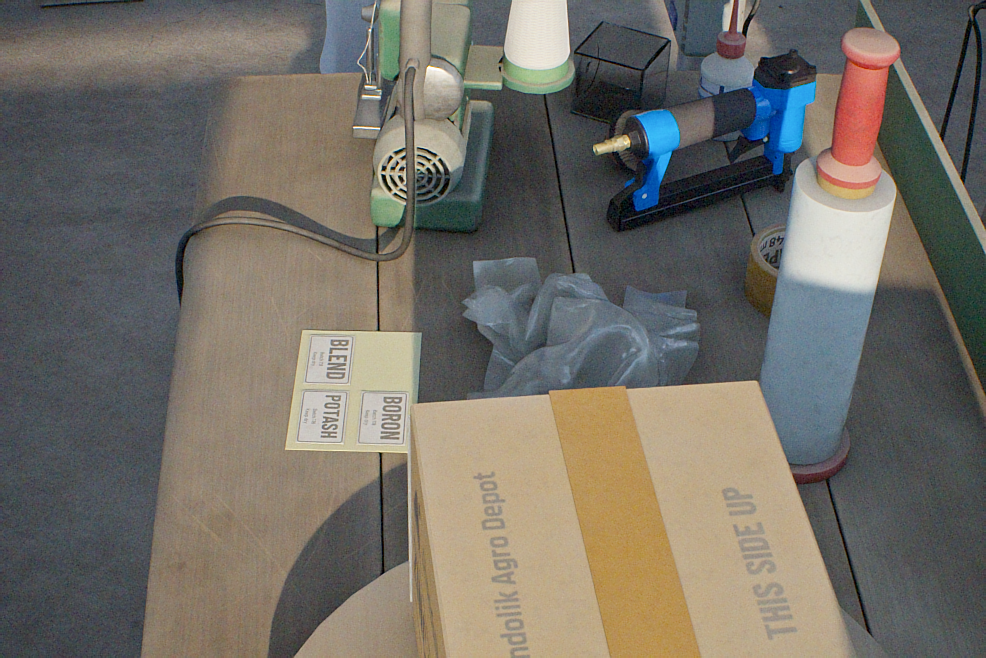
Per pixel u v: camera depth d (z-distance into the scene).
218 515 1.263
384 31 1.500
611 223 1.545
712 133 1.498
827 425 1.281
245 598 1.203
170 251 2.910
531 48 1.420
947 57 3.550
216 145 1.636
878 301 1.488
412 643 1.118
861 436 1.355
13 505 2.439
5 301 2.796
